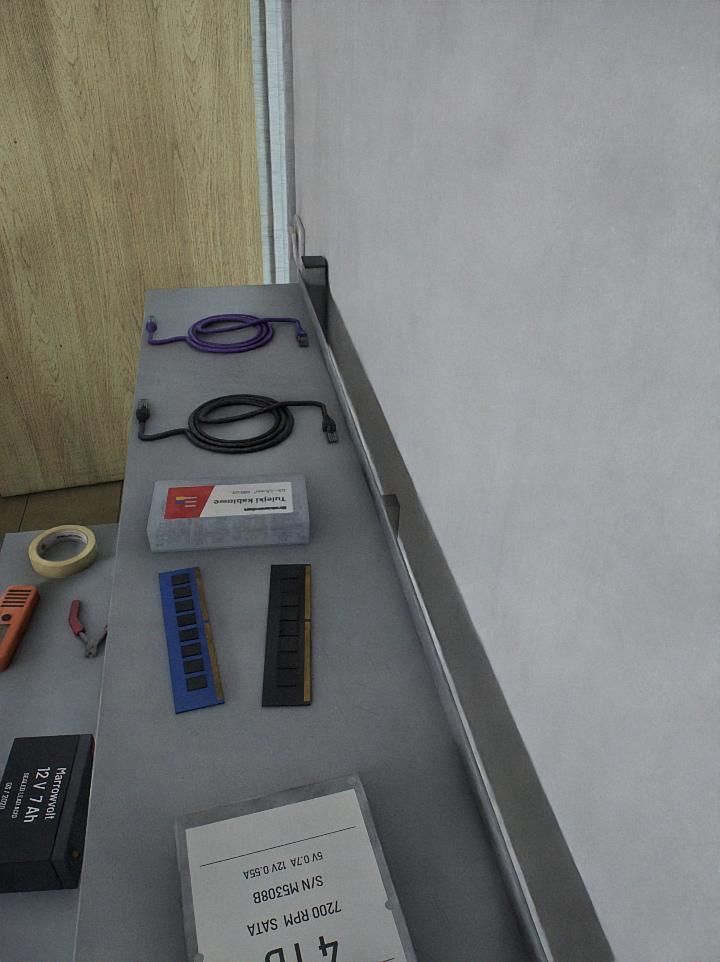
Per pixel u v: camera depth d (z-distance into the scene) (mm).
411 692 477
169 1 1910
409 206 573
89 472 2650
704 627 250
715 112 220
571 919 385
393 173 612
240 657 497
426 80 499
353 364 887
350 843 367
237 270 2386
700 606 252
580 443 329
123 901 365
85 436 2564
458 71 436
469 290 455
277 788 419
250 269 2397
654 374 266
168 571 563
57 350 2360
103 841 390
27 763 813
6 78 1900
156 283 2332
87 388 2465
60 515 2541
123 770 425
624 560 300
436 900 370
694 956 272
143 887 371
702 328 237
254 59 2087
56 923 738
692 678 260
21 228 2121
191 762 431
